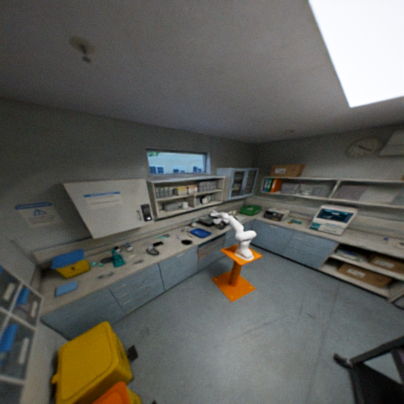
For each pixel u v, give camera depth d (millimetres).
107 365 827
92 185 1030
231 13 389
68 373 797
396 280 1727
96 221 1155
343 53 526
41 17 390
